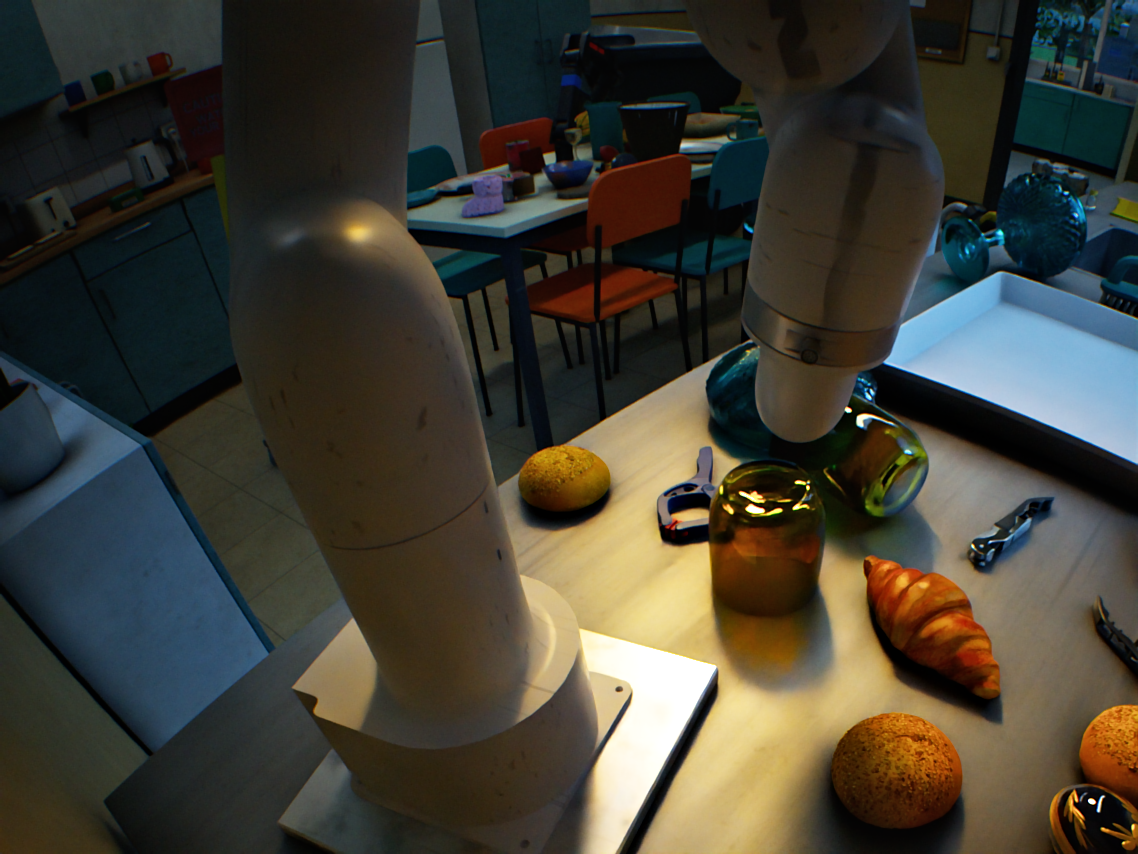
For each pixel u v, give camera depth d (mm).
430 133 2561
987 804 411
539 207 1591
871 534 541
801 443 370
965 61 3223
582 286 1917
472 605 290
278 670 465
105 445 880
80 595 900
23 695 452
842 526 546
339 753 388
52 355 1899
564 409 2334
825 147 214
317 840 378
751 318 300
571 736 370
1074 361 742
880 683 459
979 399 602
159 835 393
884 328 290
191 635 1115
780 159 224
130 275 1971
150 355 2230
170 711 1148
